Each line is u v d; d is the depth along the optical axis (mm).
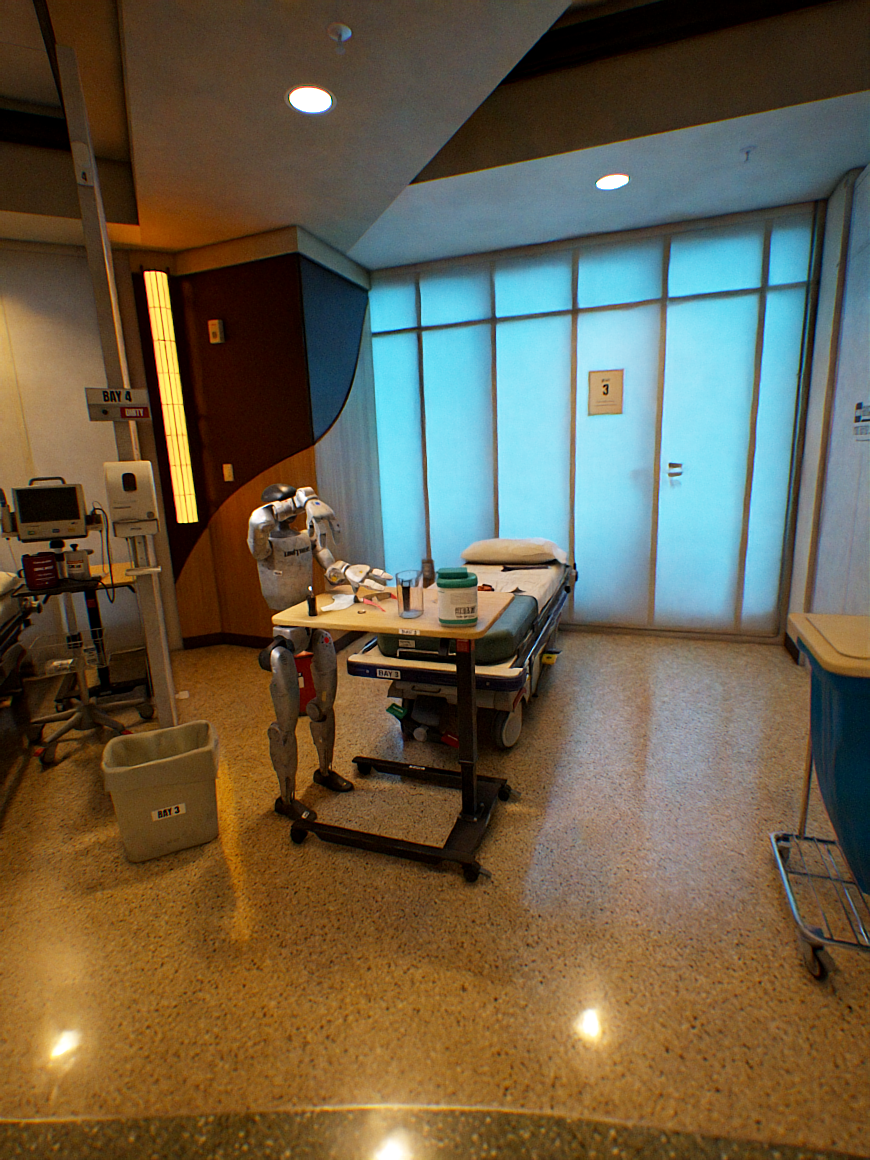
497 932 1731
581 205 3394
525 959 1636
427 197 3207
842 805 1538
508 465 4422
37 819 2374
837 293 3200
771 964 1591
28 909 1892
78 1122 1273
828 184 3239
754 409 3797
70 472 3929
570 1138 1209
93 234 1980
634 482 4145
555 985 1554
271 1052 1407
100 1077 1365
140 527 2114
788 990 1514
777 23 2416
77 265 3743
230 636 4497
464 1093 1301
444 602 1785
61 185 3258
